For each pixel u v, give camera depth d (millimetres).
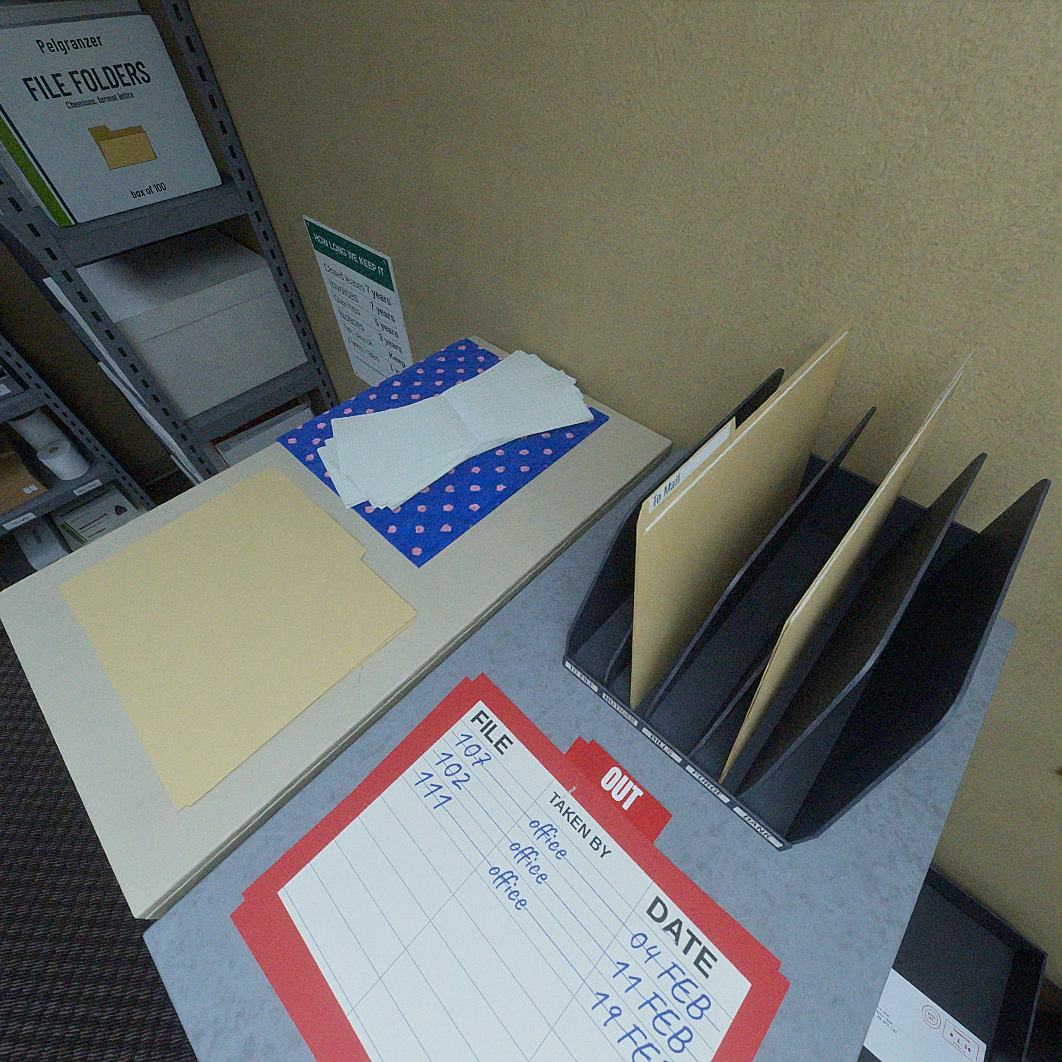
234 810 386
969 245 353
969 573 385
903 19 314
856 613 425
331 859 363
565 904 346
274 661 458
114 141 890
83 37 803
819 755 404
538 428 638
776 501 477
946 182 343
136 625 482
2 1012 1274
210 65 895
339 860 363
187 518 566
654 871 358
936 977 703
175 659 460
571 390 682
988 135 318
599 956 329
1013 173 320
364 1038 306
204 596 502
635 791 390
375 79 645
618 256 551
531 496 588
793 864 362
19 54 767
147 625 482
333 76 695
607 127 478
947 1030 670
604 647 464
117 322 1030
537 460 619
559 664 458
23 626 486
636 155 475
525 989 319
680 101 424
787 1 345
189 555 534
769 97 382
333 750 425
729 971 324
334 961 328
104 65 835
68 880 1446
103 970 1323
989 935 731
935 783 395
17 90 784
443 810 382
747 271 466
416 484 580
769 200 421
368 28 605
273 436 1444
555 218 579
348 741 435
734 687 433
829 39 342
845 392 469
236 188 1023
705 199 455
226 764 404
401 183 726
